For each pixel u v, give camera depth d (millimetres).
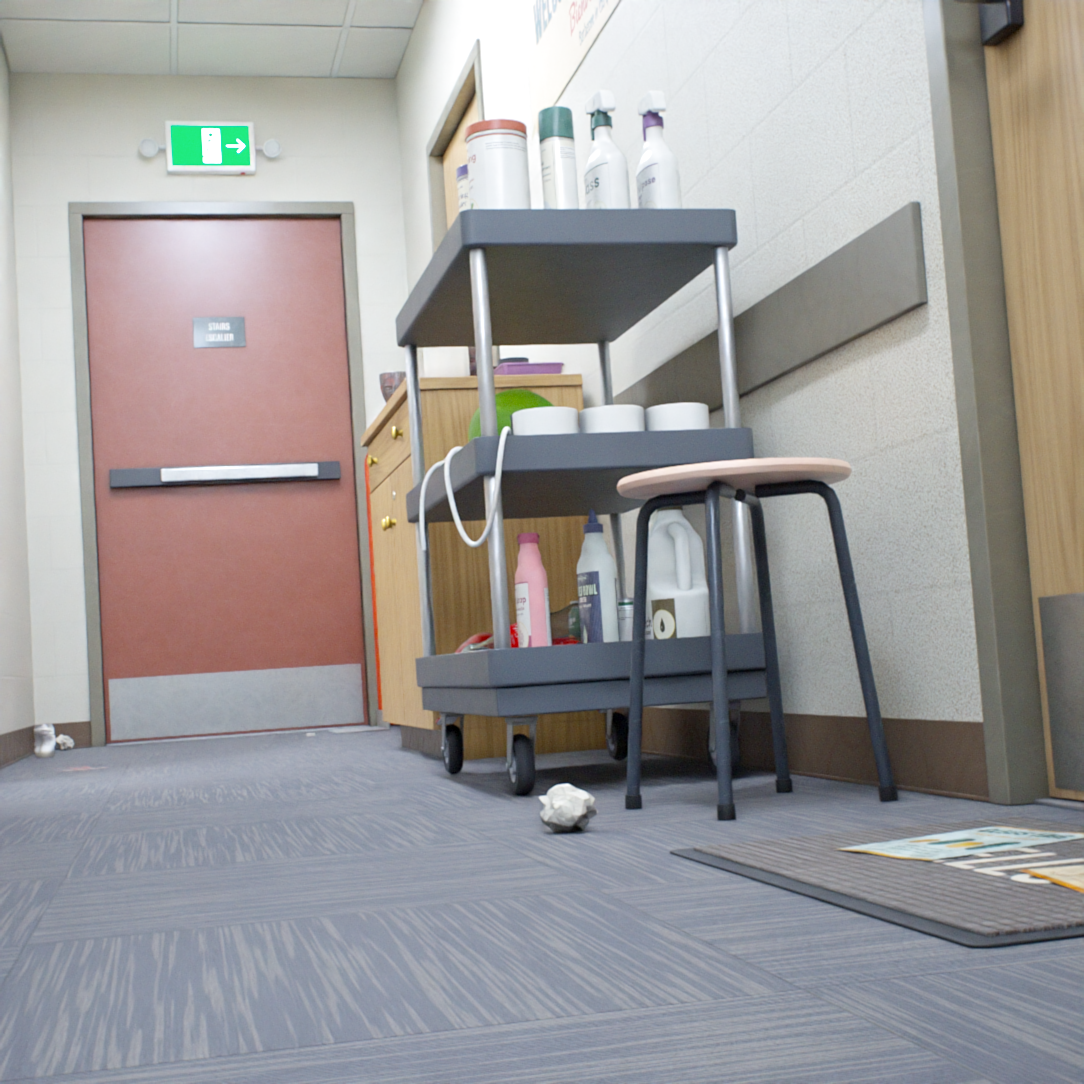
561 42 3918
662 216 2609
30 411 6145
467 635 3707
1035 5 1912
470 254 2562
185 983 1151
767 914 1285
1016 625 1980
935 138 2061
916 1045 842
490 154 2633
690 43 3004
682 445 2582
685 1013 951
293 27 5979
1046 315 1921
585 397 3867
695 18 2970
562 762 3364
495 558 2517
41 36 5917
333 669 6346
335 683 6343
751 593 2604
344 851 1942
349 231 6460
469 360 3981
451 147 5641
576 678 2512
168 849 2102
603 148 2677
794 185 2551
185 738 6229
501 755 3700
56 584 6111
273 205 6403
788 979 1029
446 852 1862
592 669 2518
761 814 2056
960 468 2063
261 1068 884
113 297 6288
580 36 3743
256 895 1597
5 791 3622
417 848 1923
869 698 2127
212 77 6407
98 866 1953
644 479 2120
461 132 5448
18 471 5869
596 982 1059
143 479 6214
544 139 2657
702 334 3014
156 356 6304
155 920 1471
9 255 5922
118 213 6269
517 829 2067
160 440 6280
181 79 6380
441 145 5700
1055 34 1873
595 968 1107
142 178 6313
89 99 6295
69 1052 954
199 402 6325
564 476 2616
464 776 3131
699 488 2210
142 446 6263
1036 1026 866
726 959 1109
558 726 3734
